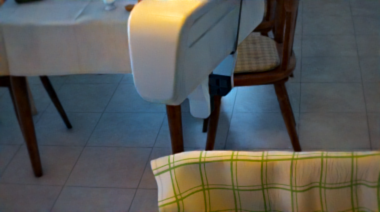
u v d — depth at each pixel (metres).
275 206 1.244
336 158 1.180
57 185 2.938
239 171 1.213
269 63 2.721
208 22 0.572
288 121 2.795
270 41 2.918
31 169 3.069
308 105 3.393
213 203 1.263
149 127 3.330
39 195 2.878
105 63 2.598
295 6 2.575
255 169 1.207
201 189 1.248
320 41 4.088
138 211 2.728
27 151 3.216
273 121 3.281
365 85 3.532
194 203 1.244
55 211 2.766
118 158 3.099
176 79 0.523
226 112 3.400
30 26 2.579
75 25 2.545
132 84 3.771
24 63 2.644
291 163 1.191
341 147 3.021
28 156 3.174
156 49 0.520
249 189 1.225
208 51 0.572
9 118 3.534
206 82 0.596
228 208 1.266
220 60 0.598
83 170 3.031
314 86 3.570
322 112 3.318
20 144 3.281
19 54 2.633
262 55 2.791
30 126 2.885
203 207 1.258
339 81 3.598
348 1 4.676
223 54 0.601
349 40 4.070
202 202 1.254
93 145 3.220
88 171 3.021
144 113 3.461
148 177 2.943
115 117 3.449
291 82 3.633
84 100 3.647
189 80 0.546
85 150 3.184
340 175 1.187
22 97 2.814
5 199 2.866
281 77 2.697
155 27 0.518
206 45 0.568
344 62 3.801
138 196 2.822
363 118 3.231
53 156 3.158
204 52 0.566
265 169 1.205
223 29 0.595
